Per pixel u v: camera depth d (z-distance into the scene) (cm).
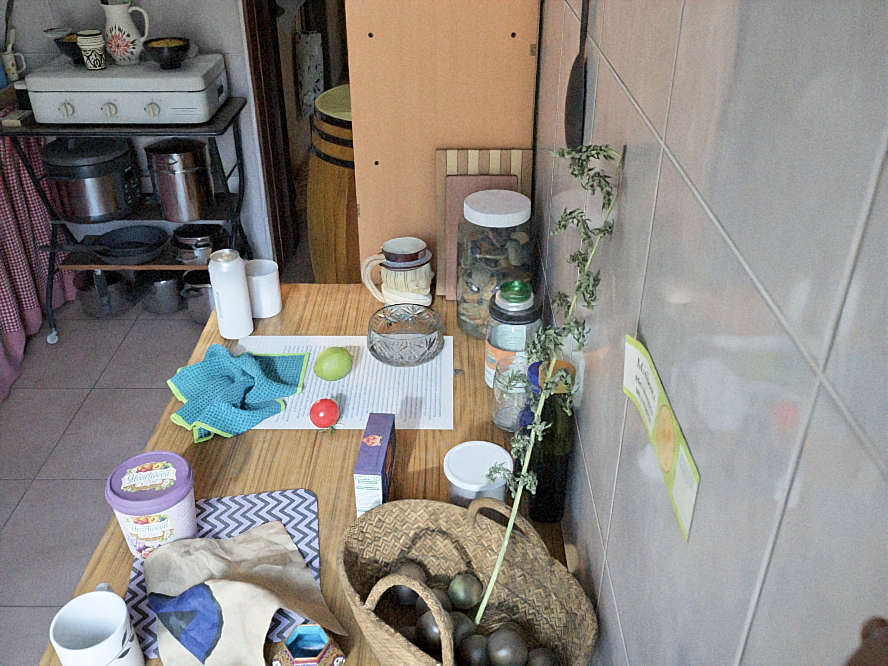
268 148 324.4
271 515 120.0
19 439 256.1
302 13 462.9
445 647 84.5
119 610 96.5
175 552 109.2
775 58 43.7
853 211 35.2
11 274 291.6
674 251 63.1
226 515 120.0
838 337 36.6
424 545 107.8
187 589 106.5
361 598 102.5
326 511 121.1
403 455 131.9
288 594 107.1
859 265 34.7
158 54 264.1
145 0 286.9
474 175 165.6
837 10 36.7
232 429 136.6
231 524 118.4
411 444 134.3
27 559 213.7
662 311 66.7
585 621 91.5
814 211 39.0
